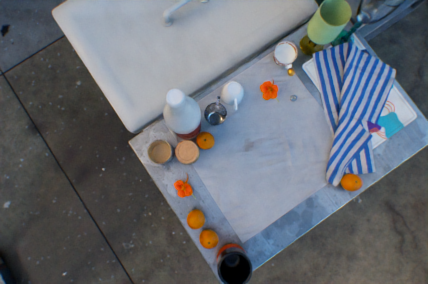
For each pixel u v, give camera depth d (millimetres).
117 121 1575
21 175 1539
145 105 739
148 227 1511
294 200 682
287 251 1500
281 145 697
